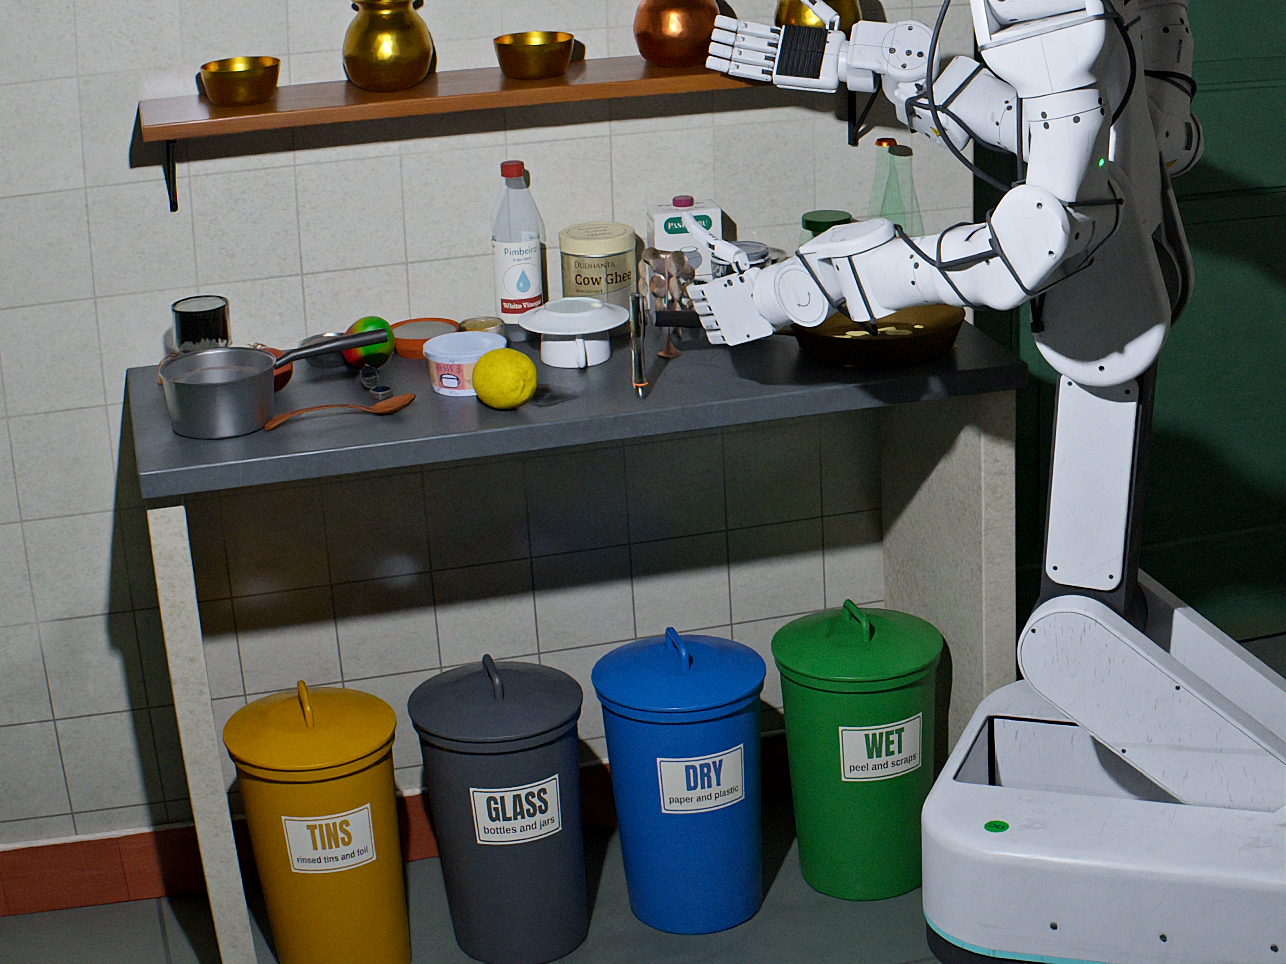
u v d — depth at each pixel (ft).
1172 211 9.070
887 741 10.424
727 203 10.691
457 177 10.028
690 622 11.146
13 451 9.284
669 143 10.478
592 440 9.136
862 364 9.824
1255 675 9.512
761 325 8.928
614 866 10.817
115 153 9.217
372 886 9.427
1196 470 13.204
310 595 10.161
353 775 9.233
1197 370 13.033
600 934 10.204
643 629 11.034
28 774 9.638
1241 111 12.725
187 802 10.080
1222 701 9.085
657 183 10.499
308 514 10.066
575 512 10.713
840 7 10.179
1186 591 13.380
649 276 10.447
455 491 10.394
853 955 10.193
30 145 9.008
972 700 10.592
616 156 10.370
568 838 9.881
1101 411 8.878
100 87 9.110
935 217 11.223
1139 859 8.701
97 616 9.658
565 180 10.281
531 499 10.588
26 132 8.985
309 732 9.236
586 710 10.992
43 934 9.584
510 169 9.864
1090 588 9.116
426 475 10.305
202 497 9.792
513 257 9.920
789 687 10.434
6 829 9.631
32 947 9.458
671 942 10.189
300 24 9.495
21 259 9.107
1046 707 9.937
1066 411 8.896
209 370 8.964
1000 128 9.425
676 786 9.996
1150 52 9.093
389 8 9.256
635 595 10.969
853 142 10.865
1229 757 9.067
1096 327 8.602
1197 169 12.689
